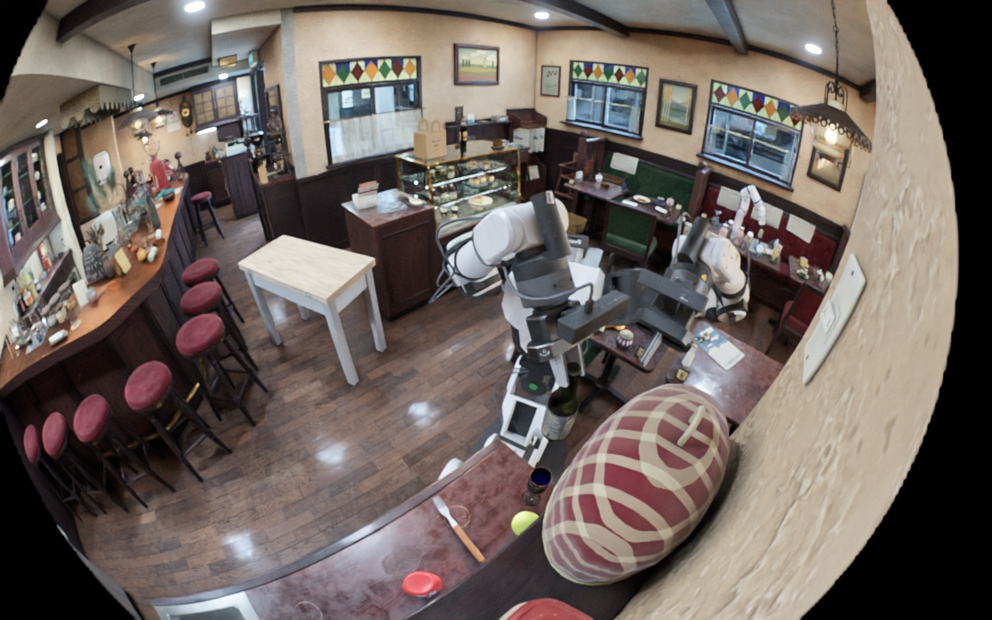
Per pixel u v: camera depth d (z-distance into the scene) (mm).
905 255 71
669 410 275
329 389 2012
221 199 5020
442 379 2139
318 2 2262
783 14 1080
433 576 450
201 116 4177
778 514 106
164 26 1427
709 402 287
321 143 3041
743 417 1031
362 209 2421
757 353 1339
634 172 3870
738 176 2925
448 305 2831
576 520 244
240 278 3120
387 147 3512
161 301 1674
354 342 2416
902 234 77
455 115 3854
